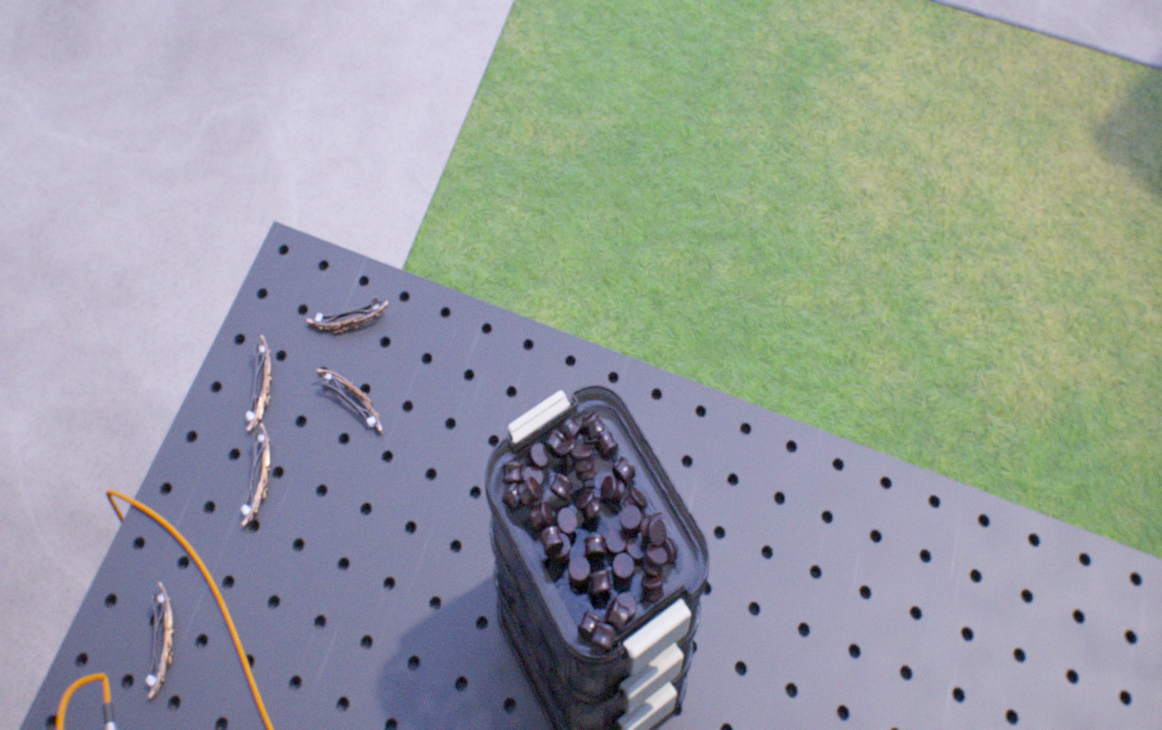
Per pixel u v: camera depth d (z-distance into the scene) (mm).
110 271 2230
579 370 1305
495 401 1286
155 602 1182
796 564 1208
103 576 1193
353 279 1354
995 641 1175
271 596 1187
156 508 1226
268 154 2358
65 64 2452
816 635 1175
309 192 2318
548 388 1294
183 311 2193
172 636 1167
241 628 1171
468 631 1172
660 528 955
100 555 1981
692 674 1156
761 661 1162
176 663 1155
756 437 1271
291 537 1214
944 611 1188
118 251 2250
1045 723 1140
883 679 1157
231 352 1310
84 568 1970
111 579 1192
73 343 2160
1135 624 1185
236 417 1274
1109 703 1150
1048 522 1232
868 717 1140
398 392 1290
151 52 2470
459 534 1217
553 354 1314
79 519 2009
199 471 1245
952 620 1184
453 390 1292
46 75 2439
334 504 1230
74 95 2416
